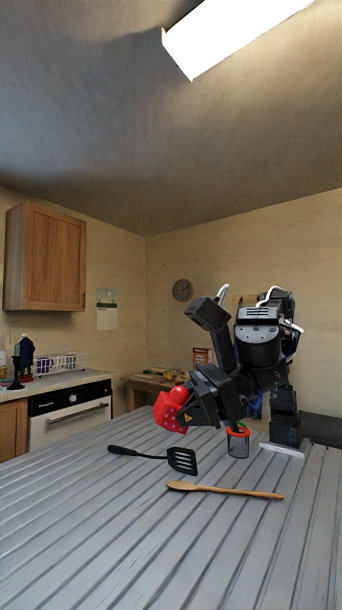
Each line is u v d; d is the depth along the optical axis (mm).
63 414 1659
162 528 590
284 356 379
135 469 837
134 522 620
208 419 348
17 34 987
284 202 2363
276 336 352
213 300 412
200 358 2602
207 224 2826
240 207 2471
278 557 518
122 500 683
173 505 668
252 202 2368
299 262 2263
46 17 931
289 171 1881
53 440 1600
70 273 2136
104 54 1060
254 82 1183
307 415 1982
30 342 1705
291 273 2297
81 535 571
